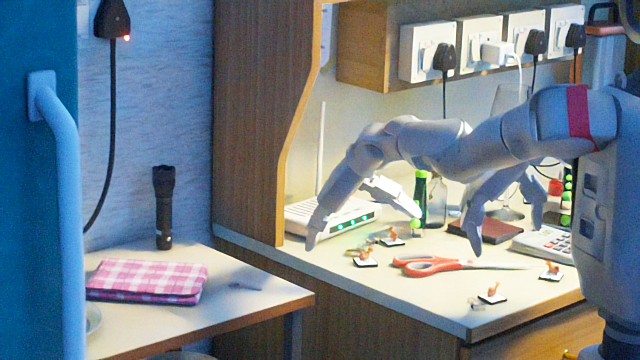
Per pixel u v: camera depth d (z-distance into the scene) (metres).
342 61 2.296
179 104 2.114
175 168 2.038
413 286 1.955
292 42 1.979
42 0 1.135
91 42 1.931
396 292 1.930
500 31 2.355
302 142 2.297
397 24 2.216
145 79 2.056
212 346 2.290
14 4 1.117
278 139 2.042
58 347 1.236
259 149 2.080
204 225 2.212
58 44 1.158
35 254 1.194
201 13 2.101
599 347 1.738
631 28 1.610
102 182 2.046
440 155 1.693
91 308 1.801
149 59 2.052
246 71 2.070
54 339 1.231
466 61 2.310
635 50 2.805
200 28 2.107
